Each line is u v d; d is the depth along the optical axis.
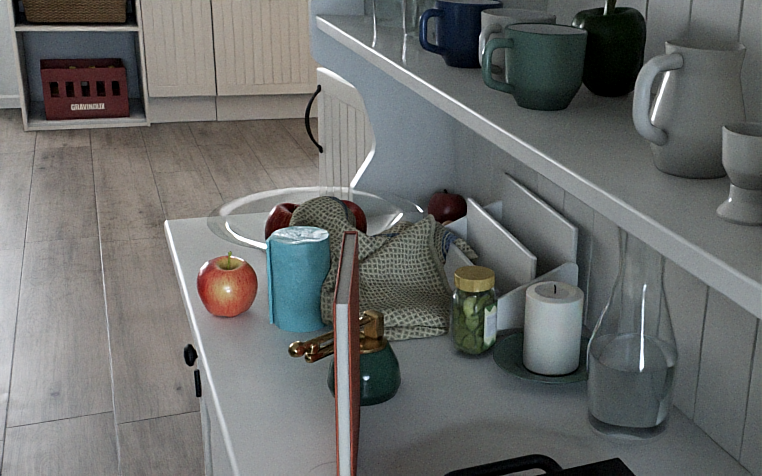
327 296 1.187
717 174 0.741
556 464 0.904
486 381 1.120
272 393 1.063
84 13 4.935
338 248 1.288
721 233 0.621
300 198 4.200
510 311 1.222
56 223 3.718
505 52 0.934
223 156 4.745
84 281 3.219
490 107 0.937
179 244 1.468
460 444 0.990
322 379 1.100
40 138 4.840
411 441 0.989
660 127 0.731
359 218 1.440
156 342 2.838
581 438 1.016
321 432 0.994
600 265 1.223
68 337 2.832
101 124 5.108
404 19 1.510
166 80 5.174
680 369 1.072
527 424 1.036
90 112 5.114
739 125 0.655
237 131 5.223
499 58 1.023
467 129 1.611
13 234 3.580
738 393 0.976
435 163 1.671
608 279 1.207
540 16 1.072
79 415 2.436
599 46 0.986
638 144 0.833
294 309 1.198
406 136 1.631
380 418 1.028
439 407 1.057
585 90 1.051
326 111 2.383
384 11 1.544
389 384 1.055
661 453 0.998
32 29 4.805
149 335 2.878
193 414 2.475
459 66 1.132
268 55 5.349
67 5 4.885
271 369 1.114
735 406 0.983
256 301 1.290
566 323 1.104
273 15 5.291
